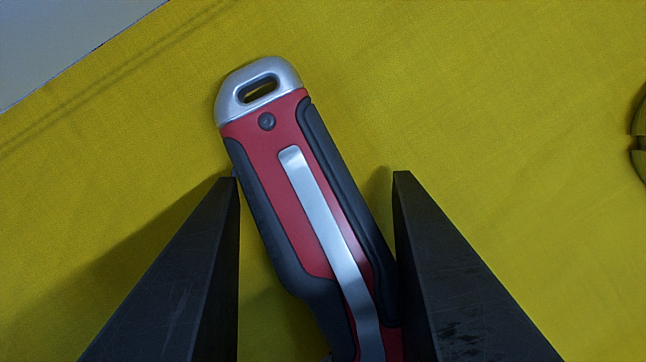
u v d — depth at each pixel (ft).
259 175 0.438
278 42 0.491
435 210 0.413
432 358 0.309
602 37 0.494
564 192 0.507
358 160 0.502
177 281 0.358
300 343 0.518
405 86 0.496
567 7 0.491
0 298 0.510
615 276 0.515
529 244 0.511
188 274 0.363
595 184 0.507
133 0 0.441
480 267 0.356
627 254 0.513
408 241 0.390
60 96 0.493
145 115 0.495
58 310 0.512
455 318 0.318
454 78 0.496
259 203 0.439
